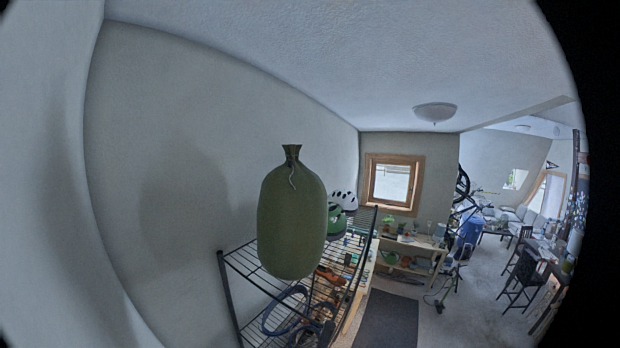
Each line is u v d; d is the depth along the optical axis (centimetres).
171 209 37.2
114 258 25.1
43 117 6.3
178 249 38.7
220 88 44.7
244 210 58.1
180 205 39.2
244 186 57.1
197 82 38.6
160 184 34.6
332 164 131.5
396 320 118.1
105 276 17.8
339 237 57.1
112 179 25.6
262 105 60.0
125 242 27.6
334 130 129.9
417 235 181.7
